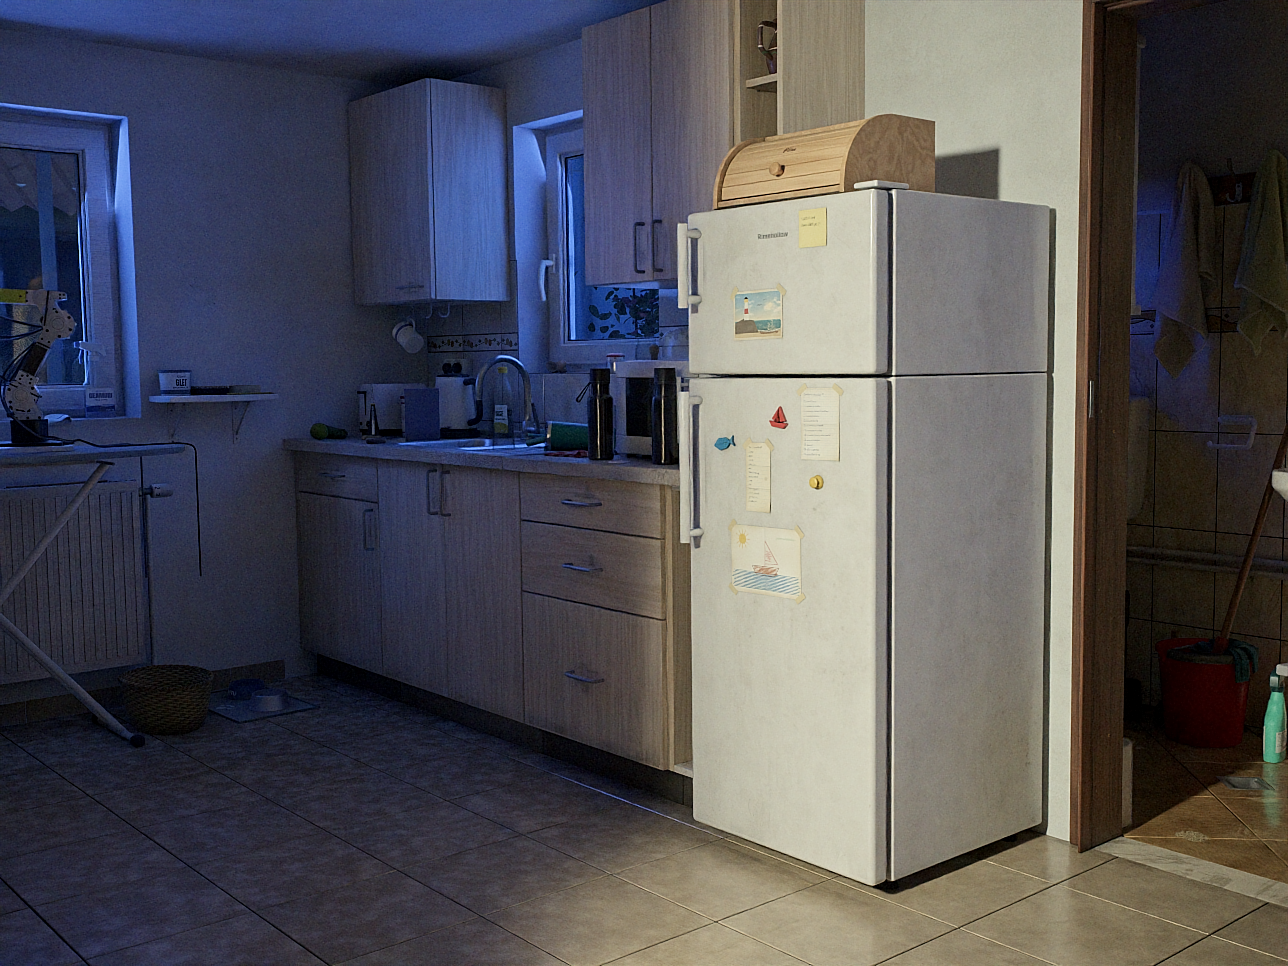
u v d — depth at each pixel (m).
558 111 4.428
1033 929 2.651
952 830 2.924
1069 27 2.996
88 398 4.406
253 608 4.760
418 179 4.514
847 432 2.732
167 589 4.559
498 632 3.885
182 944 2.631
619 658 3.463
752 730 3.000
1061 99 3.022
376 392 4.846
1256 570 4.002
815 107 3.333
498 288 4.669
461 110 4.534
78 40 4.279
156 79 4.440
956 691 2.905
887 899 2.804
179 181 4.507
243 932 2.682
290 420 4.808
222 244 4.613
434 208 4.489
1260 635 4.041
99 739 4.089
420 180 4.505
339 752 3.920
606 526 3.469
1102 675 3.069
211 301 4.598
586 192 3.830
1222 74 4.028
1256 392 4.003
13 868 3.046
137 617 4.409
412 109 4.514
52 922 2.746
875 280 2.662
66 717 4.352
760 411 2.917
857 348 2.698
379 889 2.890
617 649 3.467
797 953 2.554
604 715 3.527
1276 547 3.987
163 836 3.236
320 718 4.294
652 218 3.624
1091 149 2.918
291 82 4.739
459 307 4.959
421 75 4.835
